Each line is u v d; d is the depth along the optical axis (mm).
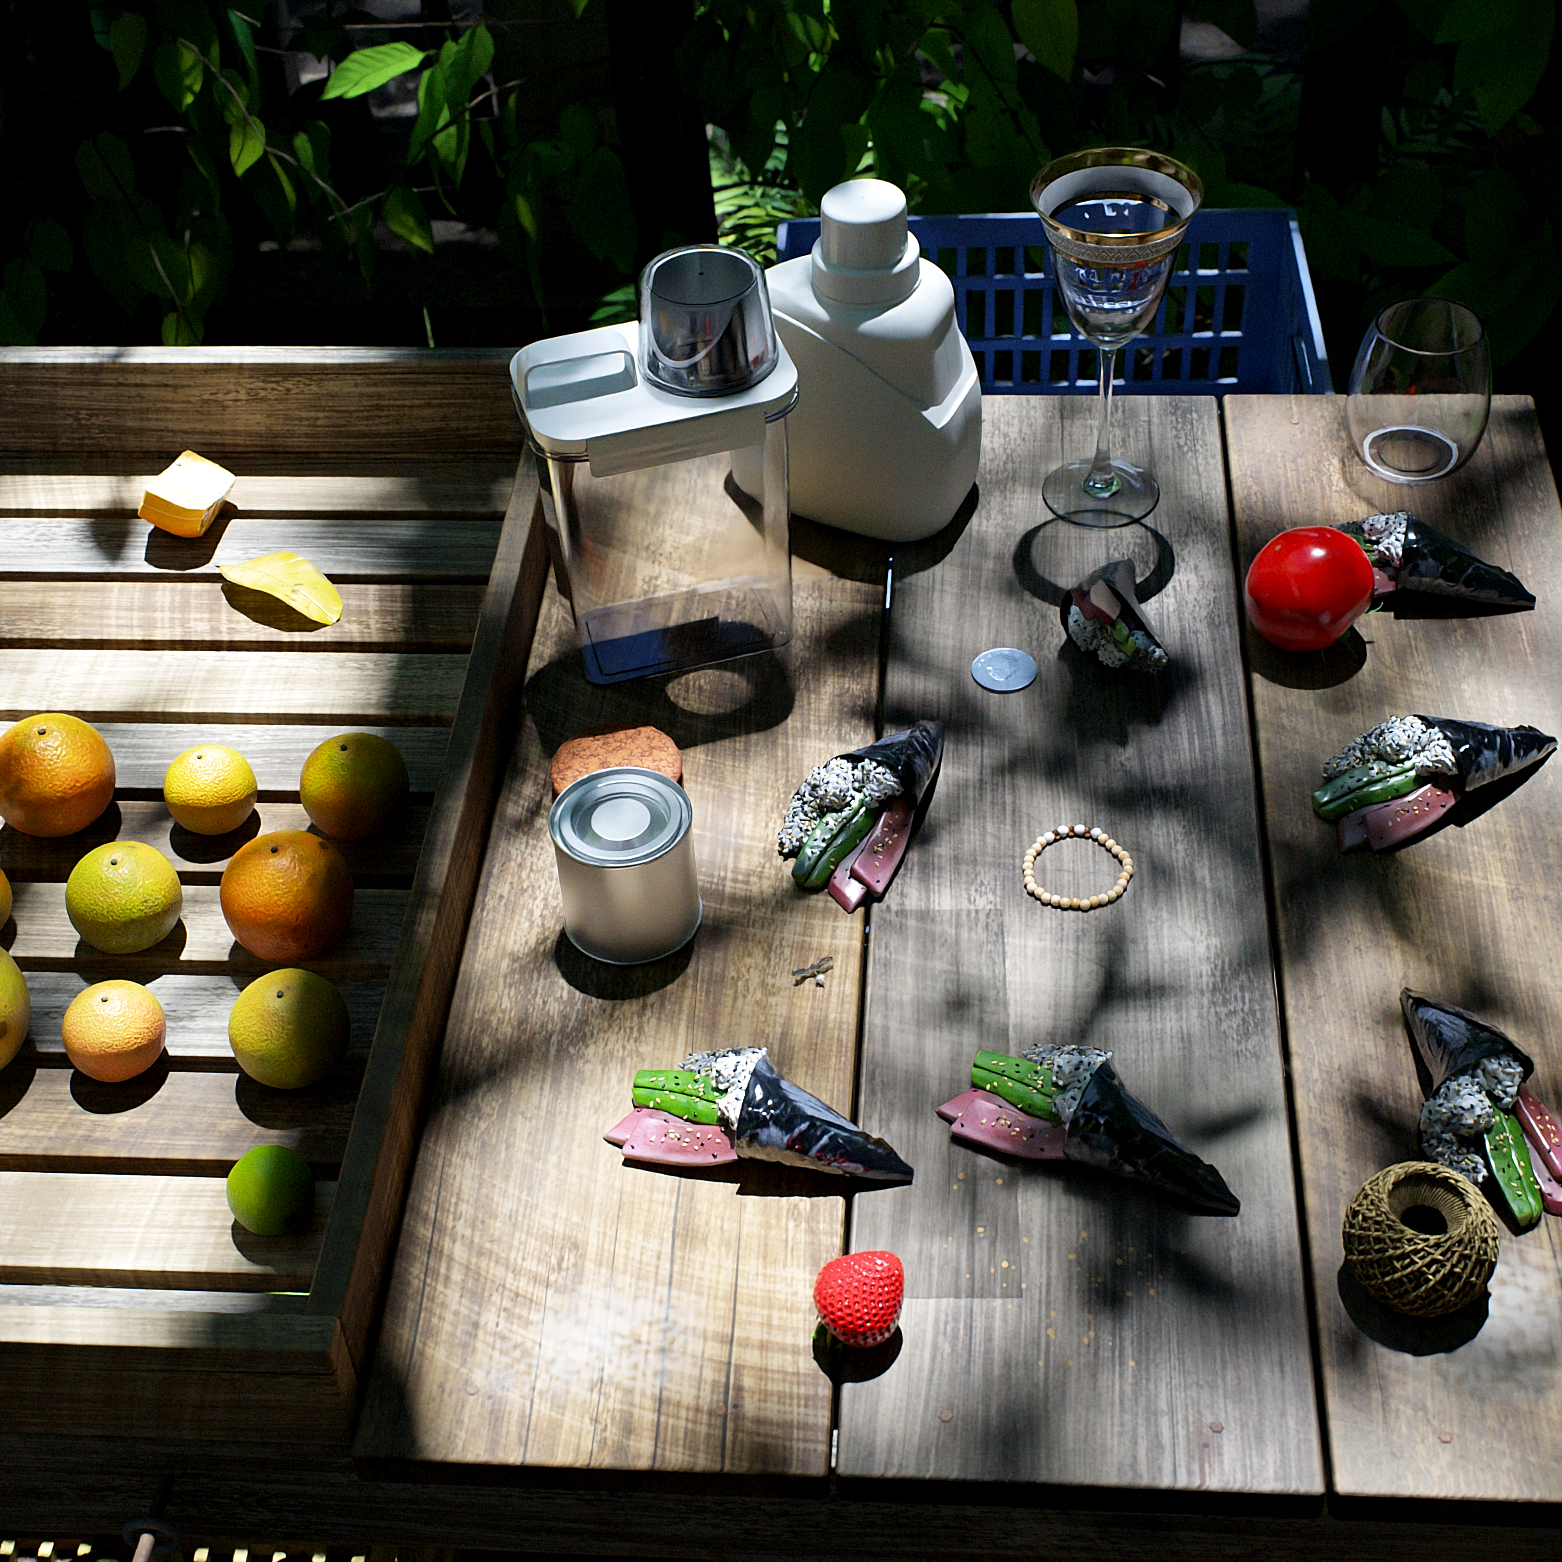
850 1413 1094
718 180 3170
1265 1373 1099
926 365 1473
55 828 1399
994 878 1331
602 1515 1147
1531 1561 1116
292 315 3312
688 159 2736
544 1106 1231
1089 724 1418
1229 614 1484
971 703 1436
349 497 1659
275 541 1627
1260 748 1397
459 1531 1166
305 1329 1077
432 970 1254
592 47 3058
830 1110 1185
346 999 1326
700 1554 1165
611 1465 1083
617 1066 1248
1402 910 1299
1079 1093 1168
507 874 1353
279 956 1320
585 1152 1209
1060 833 1349
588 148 2697
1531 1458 1060
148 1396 1103
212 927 1370
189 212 2955
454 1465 1089
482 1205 1188
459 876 1315
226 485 1637
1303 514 1550
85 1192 1238
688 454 1347
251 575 1581
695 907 1306
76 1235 1219
